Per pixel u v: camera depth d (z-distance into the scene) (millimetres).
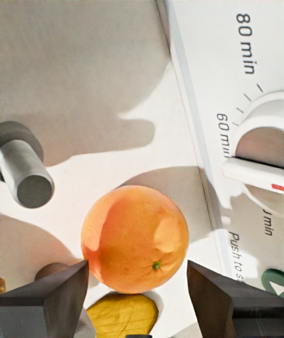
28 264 272
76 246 280
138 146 253
